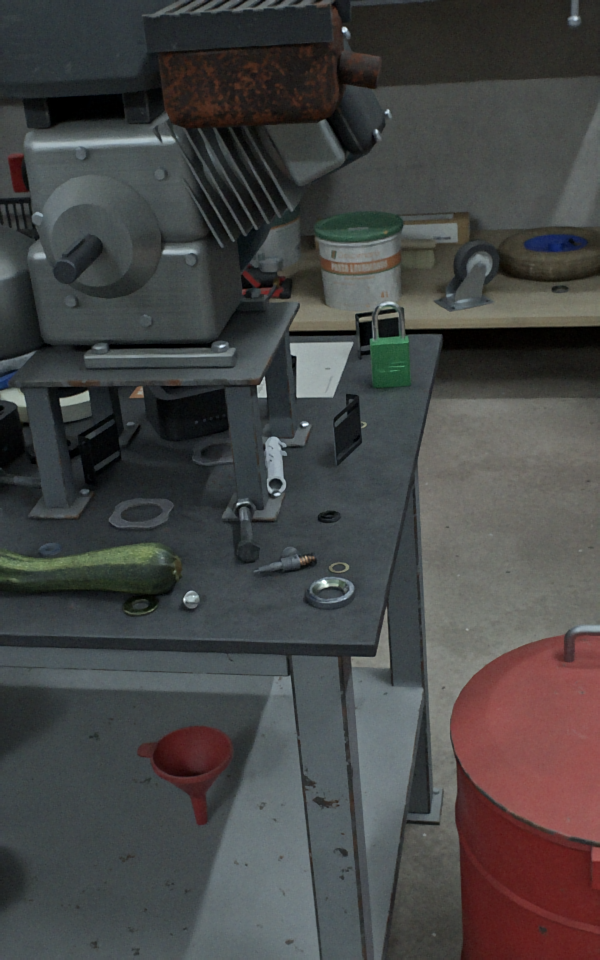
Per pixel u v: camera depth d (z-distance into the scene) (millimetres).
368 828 1350
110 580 970
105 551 979
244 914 1257
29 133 1012
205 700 1572
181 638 929
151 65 945
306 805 1018
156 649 937
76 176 1008
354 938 1073
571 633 1193
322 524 1062
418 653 1538
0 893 1309
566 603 2063
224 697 1574
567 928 1073
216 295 1046
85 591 998
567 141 3127
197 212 1009
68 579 981
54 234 1009
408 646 1536
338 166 979
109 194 997
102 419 1231
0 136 3364
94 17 925
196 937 1236
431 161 3204
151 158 991
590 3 2980
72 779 1459
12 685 1633
